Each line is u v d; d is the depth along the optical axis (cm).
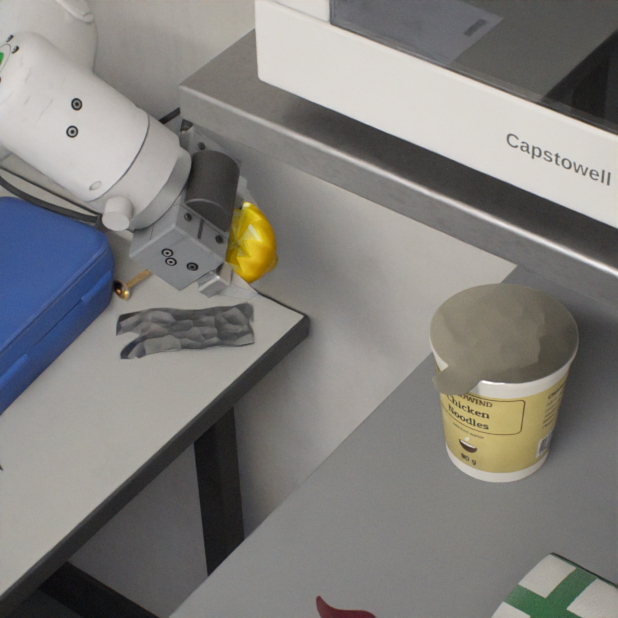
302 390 169.4
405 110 81.3
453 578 114.3
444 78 78.6
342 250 153.8
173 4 149.1
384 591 113.7
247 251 126.9
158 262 124.0
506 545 116.1
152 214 122.9
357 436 123.7
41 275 150.6
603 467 120.9
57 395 150.4
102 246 154.0
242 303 157.2
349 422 167.6
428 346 154.0
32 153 118.8
